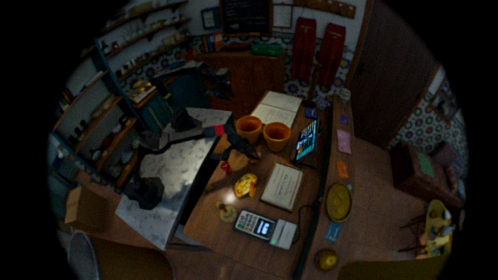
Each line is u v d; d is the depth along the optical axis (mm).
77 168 1671
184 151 844
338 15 731
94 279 298
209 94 544
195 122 919
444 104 719
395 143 1577
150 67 1196
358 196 1449
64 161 1309
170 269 1063
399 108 1176
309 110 1014
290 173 754
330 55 1103
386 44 716
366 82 1194
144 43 930
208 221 653
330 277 400
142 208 649
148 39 937
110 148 921
